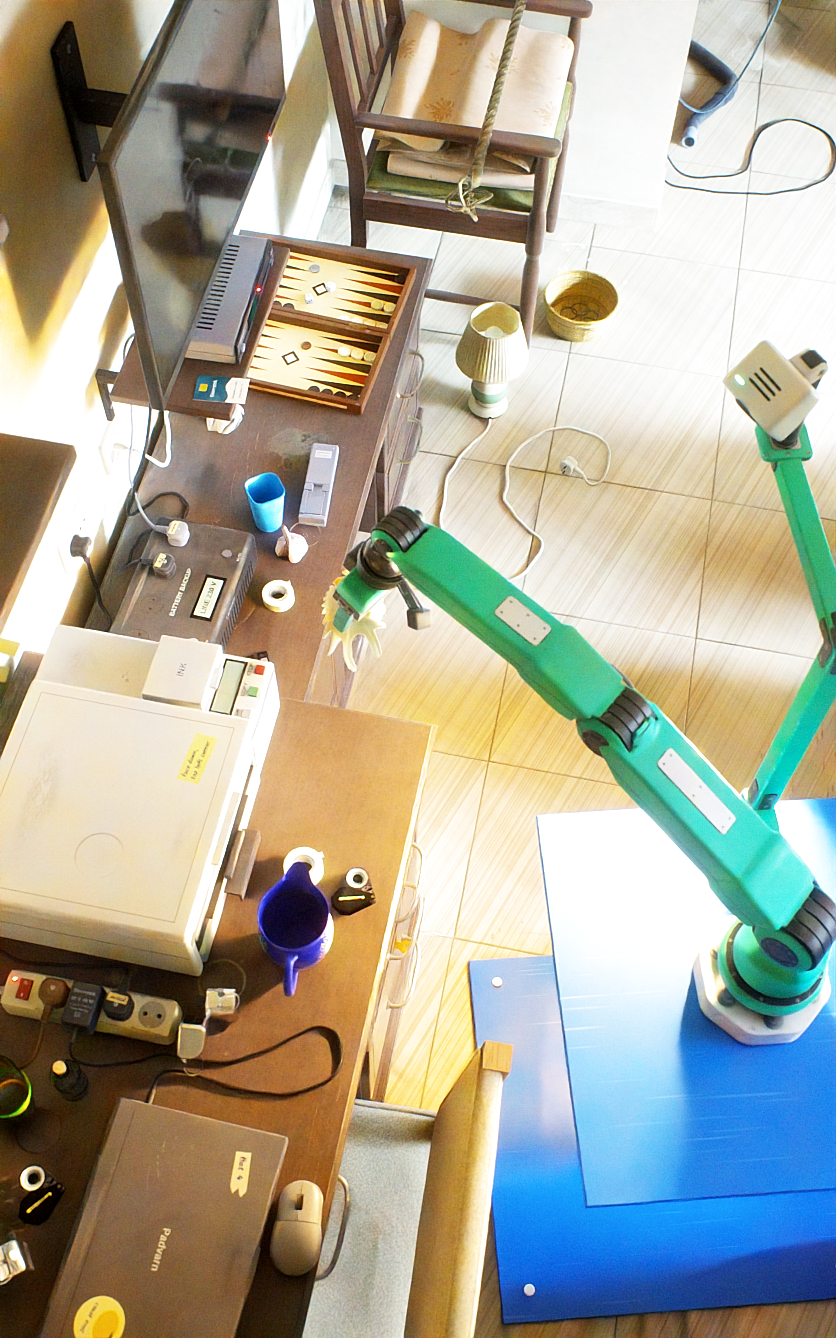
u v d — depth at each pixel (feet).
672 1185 5.589
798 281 11.911
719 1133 5.698
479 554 10.362
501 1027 8.465
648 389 11.241
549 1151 8.091
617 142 11.527
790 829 6.412
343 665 9.159
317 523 8.194
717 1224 7.898
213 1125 5.702
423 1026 8.510
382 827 6.495
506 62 9.846
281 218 10.879
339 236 12.107
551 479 10.742
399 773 6.643
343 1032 5.991
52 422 6.976
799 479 5.365
